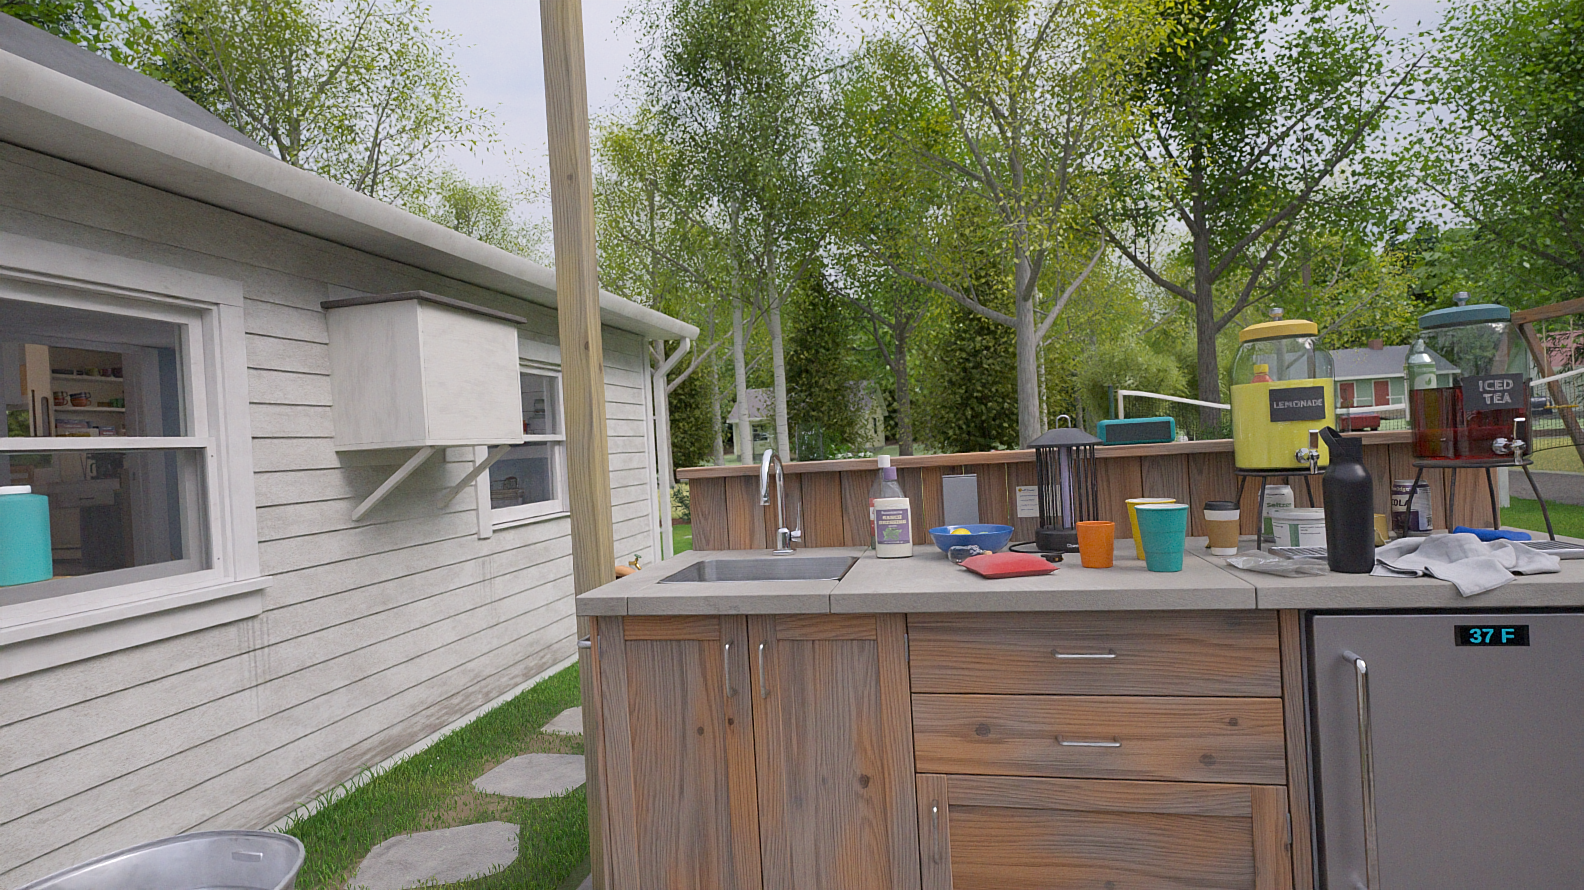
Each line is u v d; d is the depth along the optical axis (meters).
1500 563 1.294
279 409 2.794
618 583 1.742
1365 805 1.274
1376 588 1.295
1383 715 1.311
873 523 2.013
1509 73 13.719
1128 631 1.417
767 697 1.565
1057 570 1.588
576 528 2.216
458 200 32.040
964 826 1.493
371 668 3.142
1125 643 1.418
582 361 2.204
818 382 29.377
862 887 1.538
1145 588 1.374
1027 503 2.026
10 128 1.952
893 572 1.677
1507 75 13.752
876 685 1.524
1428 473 1.831
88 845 2.123
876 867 1.531
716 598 1.543
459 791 2.965
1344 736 1.324
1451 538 1.390
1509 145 23.008
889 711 1.513
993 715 1.471
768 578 1.989
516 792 2.934
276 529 2.749
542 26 2.210
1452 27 16.083
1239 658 1.378
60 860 2.057
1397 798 1.309
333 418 3.023
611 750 1.641
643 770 1.633
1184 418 38.146
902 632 1.505
